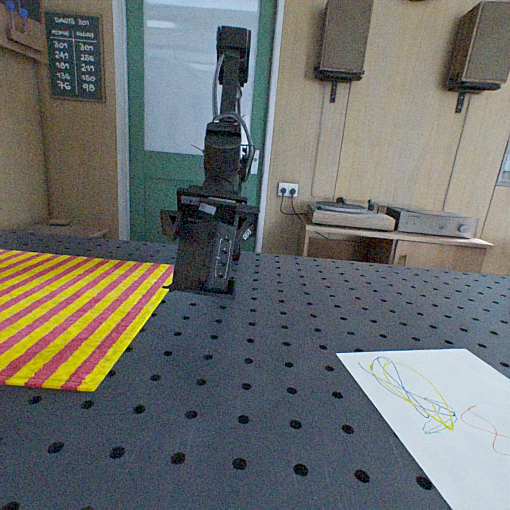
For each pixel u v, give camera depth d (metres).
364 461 0.291
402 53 1.851
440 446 0.314
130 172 2.207
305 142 2.009
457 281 0.828
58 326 0.455
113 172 2.130
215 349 0.441
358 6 1.636
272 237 2.179
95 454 0.276
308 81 1.918
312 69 1.900
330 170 2.043
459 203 2.047
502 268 2.138
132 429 0.303
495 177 1.994
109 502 0.240
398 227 1.754
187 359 0.414
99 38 1.919
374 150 1.996
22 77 1.896
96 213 2.210
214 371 0.395
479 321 0.603
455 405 0.373
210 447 0.291
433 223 1.737
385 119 1.946
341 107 1.944
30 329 0.442
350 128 1.971
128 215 2.262
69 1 1.888
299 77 1.915
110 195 2.171
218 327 0.499
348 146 1.999
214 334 0.478
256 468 0.275
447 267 1.711
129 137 2.147
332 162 2.030
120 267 0.702
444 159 1.984
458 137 1.947
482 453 0.312
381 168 2.021
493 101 1.887
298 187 2.083
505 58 1.657
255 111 2.057
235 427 0.315
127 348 0.429
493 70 1.674
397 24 1.816
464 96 1.881
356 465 0.286
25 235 0.889
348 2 1.634
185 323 0.502
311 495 0.257
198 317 0.524
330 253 2.131
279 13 1.837
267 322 0.528
